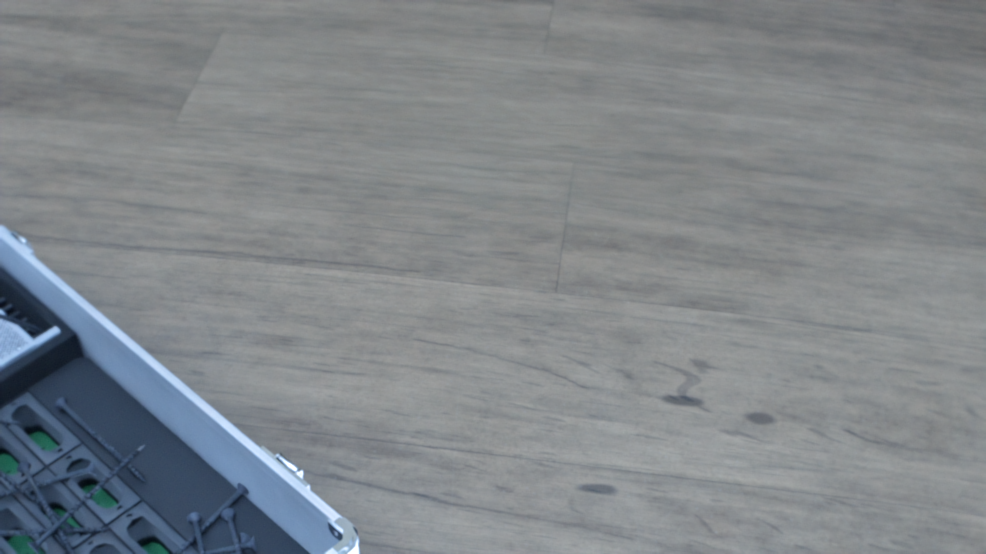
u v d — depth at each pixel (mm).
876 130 1063
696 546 771
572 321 899
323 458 813
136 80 1098
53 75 1104
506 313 903
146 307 904
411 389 853
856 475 810
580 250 950
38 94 1084
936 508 793
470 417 837
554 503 791
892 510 791
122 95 1082
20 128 1050
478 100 1079
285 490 686
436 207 981
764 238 963
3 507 732
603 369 868
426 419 836
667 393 854
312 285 920
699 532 778
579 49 1136
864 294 924
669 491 799
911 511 791
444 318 899
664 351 880
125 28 1156
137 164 1016
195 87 1090
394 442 822
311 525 690
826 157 1034
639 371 867
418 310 904
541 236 960
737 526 781
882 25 1180
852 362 877
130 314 899
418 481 801
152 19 1167
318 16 1170
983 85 1116
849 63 1132
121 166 1014
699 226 971
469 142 1038
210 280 923
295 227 964
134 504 736
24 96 1082
